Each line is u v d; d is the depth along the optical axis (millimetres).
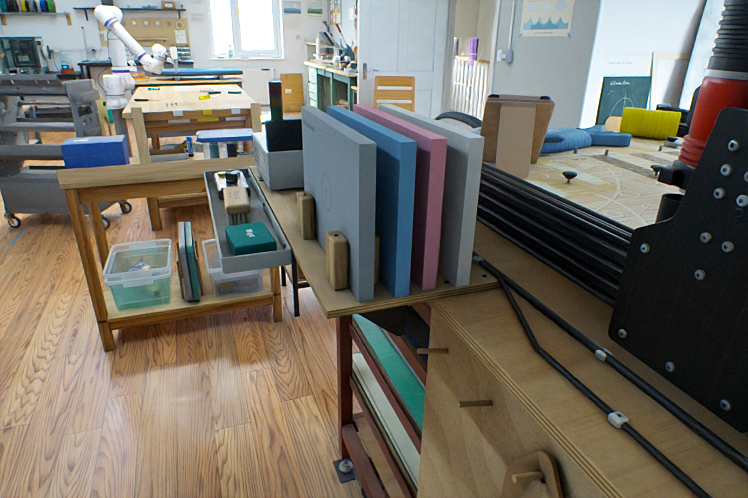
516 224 705
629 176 1021
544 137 1033
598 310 635
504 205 724
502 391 607
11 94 3212
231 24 8146
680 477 388
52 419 1849
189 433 1803
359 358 1586
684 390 457
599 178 1002
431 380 810
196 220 3797
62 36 7265
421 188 613
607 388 495
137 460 1684
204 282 2520
